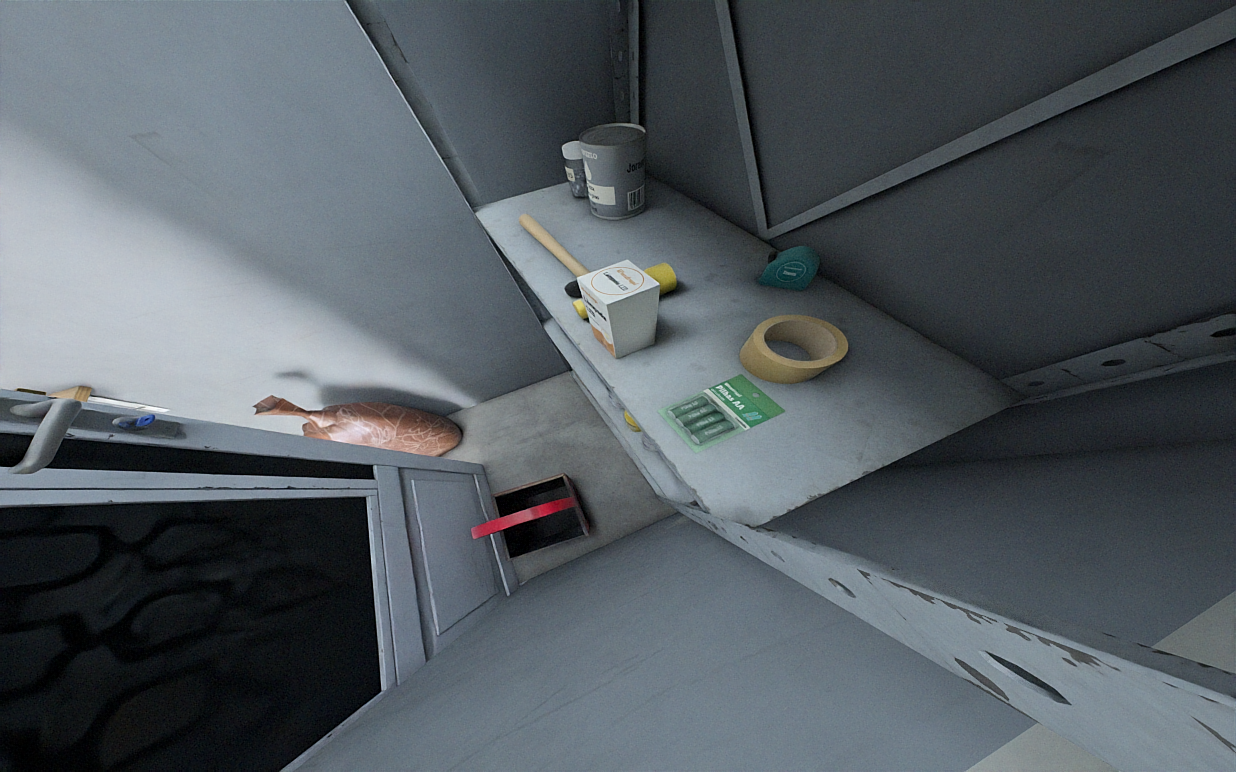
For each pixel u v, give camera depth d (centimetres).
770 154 38.2
